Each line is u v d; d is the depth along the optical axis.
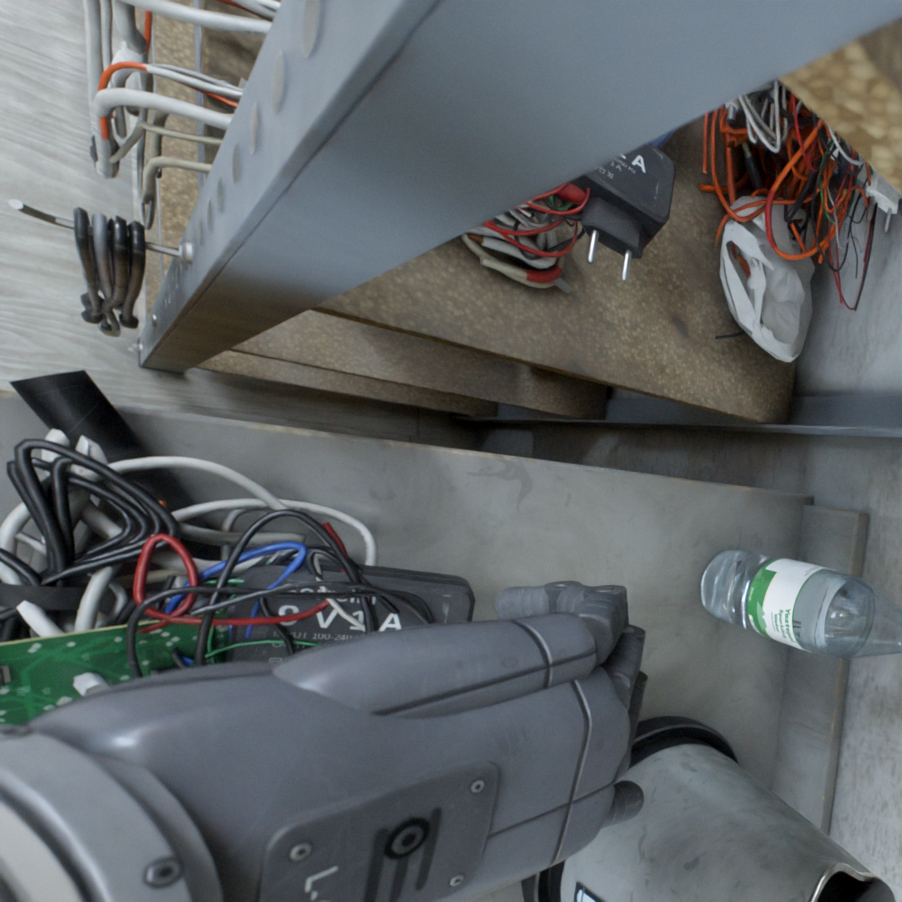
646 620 0.436
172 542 0.199
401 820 0.114
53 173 0.693
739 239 0.452
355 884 0.109
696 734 0.473
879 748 0.528
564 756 0.147
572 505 0.376
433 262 0.328
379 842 0.111
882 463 0.516
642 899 0.345
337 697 0.110
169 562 0.225
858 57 0.083
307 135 0.118
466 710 0.129
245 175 0.168
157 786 0.086
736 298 0.464
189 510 0.228
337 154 0.124
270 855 0.095
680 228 0.443
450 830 0.125
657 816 0.374
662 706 0.462
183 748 0.091
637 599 0.427
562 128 0.104
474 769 0.126
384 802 0.111
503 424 1.012
